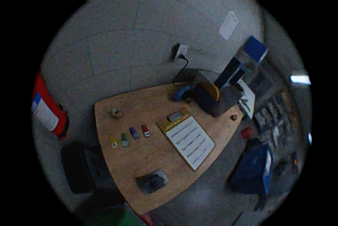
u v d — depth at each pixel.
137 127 0.385
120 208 0.297
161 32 0.292
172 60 0.494
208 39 0.438
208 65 0.738
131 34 0.234
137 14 0.159
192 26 0.311
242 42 0.573
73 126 0.351
